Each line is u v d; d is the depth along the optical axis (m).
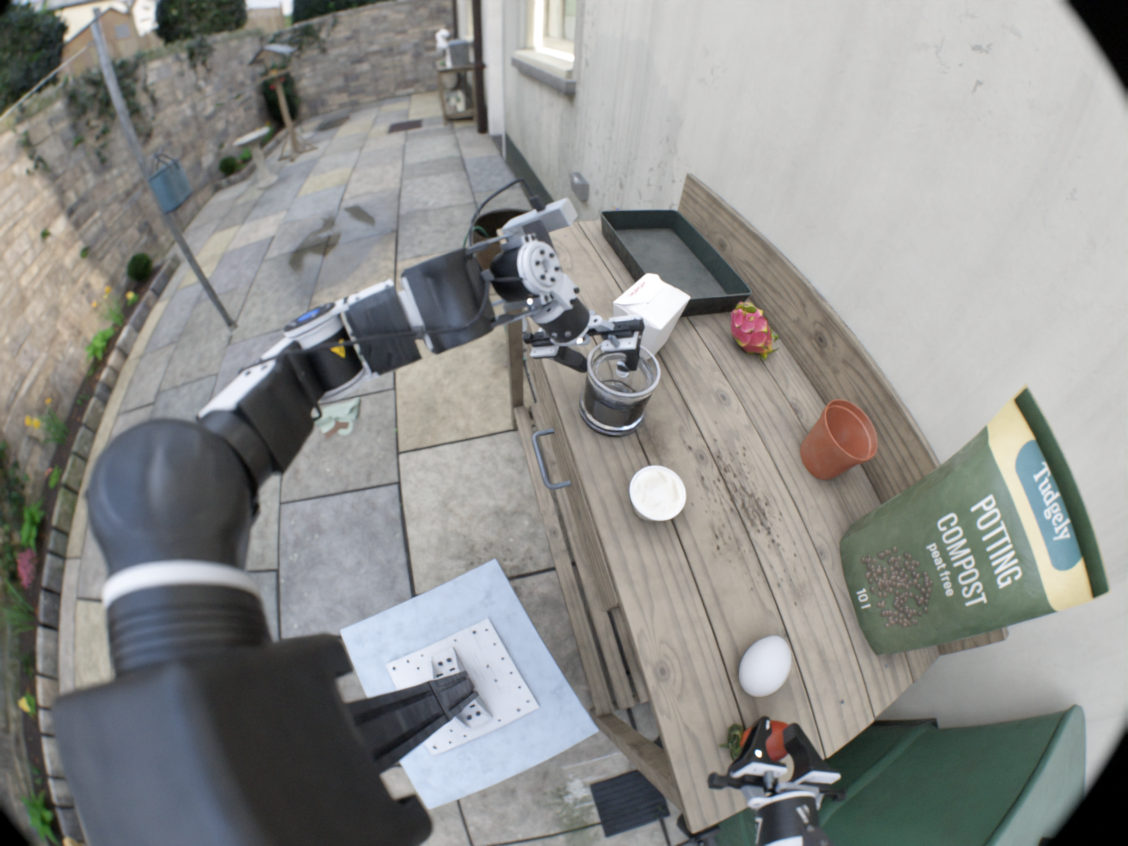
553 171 1.989
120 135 1.610
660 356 0.669
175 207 1.163
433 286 0.345
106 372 1.612
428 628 0.740
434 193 2.820
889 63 0.267
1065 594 0.111
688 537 0.485
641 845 0.703
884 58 0.270
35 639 0.624
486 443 1.543
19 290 0.921
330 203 2.832
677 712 0.356
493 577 0.811
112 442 0.130
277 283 2.178
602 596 0.531
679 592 0.443
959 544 0.249
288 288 2.138
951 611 0.244
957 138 0.231
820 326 0.591
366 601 1.173
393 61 5.081
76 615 0.861
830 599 0.421
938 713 0.310
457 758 0.580
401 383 1.705
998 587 0.189
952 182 0.270
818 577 0.441
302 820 0.072
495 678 0.678
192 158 2.864
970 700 0.254
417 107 4.907
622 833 0.737
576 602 1.053
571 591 1.071
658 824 0.747
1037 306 0.199
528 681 0.684
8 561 0.680
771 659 0.335
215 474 0.161
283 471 0.240
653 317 0.560
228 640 0.121
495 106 3.465
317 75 4.792
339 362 0.334
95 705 0.053
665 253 0.851
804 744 0.238
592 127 1.351
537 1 1.664
